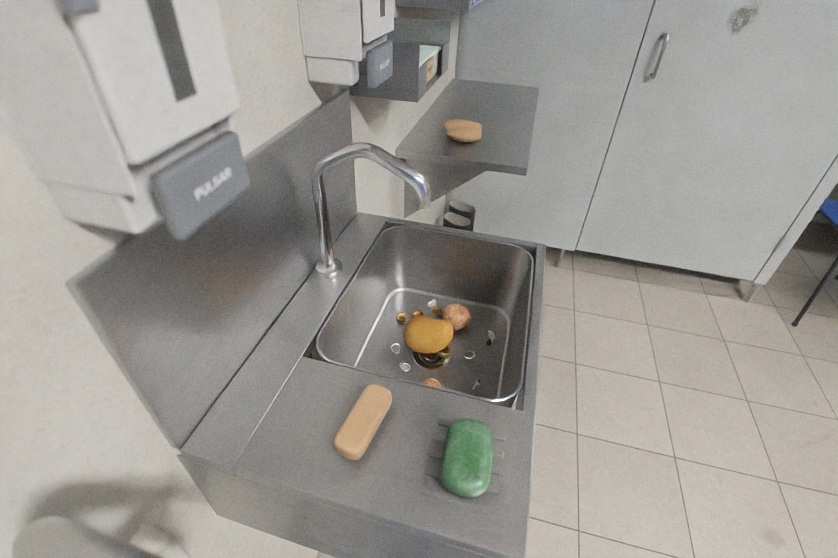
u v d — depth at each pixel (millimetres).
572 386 1640
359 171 926
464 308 880
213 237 483
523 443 512
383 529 464
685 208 1864
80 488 381
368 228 876
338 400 553
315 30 586
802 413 1560
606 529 1236
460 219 1938
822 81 1453
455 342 858
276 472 476
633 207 1927
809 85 1471
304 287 726
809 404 1592
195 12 280
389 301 948
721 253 1942
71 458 367
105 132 252
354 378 581
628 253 2074
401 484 470
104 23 222
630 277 2185
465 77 1786
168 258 422
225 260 513
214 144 325
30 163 288
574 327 1891
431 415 539
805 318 1973
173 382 463
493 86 1673
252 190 539
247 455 490
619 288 2113
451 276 928
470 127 1187
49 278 321
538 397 1597
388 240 893
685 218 1891
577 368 1710
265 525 581
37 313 316
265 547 814
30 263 305
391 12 637
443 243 887
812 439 1475
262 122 551
